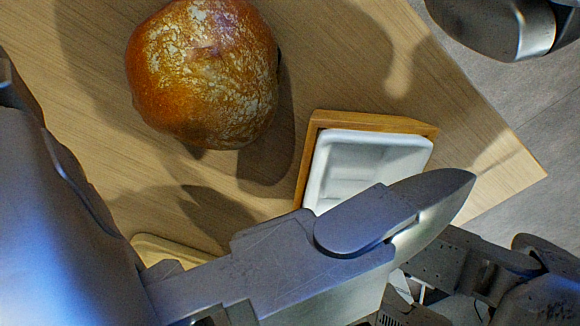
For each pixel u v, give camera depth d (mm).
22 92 101
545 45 419
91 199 80
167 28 173
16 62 218
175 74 174
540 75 1246
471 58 1177
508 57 450
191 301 70
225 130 196
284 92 249
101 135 262
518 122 1395
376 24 219
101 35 211
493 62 1194
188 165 290
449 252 154
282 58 230
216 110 184
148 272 80
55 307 50
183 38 171
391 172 272
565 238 2063
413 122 248
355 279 73
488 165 320
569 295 128
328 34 221
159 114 191
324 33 221
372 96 257
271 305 68
